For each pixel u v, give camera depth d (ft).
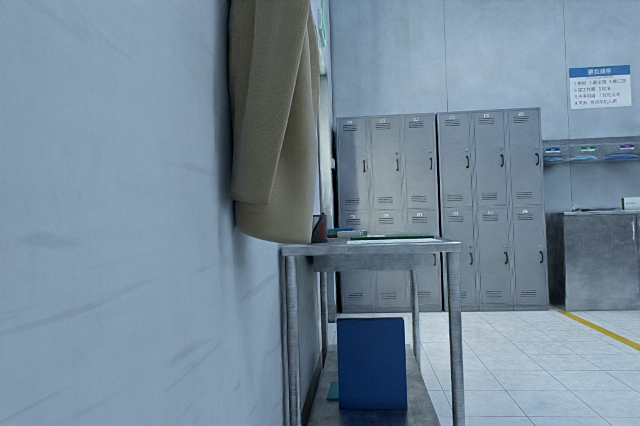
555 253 13.934
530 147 13.597
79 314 1.422
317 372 8.059
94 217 1.519
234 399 3.039
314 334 7.881
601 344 9.900
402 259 7.048
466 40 15.282
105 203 1.587
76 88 1.445
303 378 6.345
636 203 13.541
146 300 1.861
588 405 6.805
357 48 15.604
